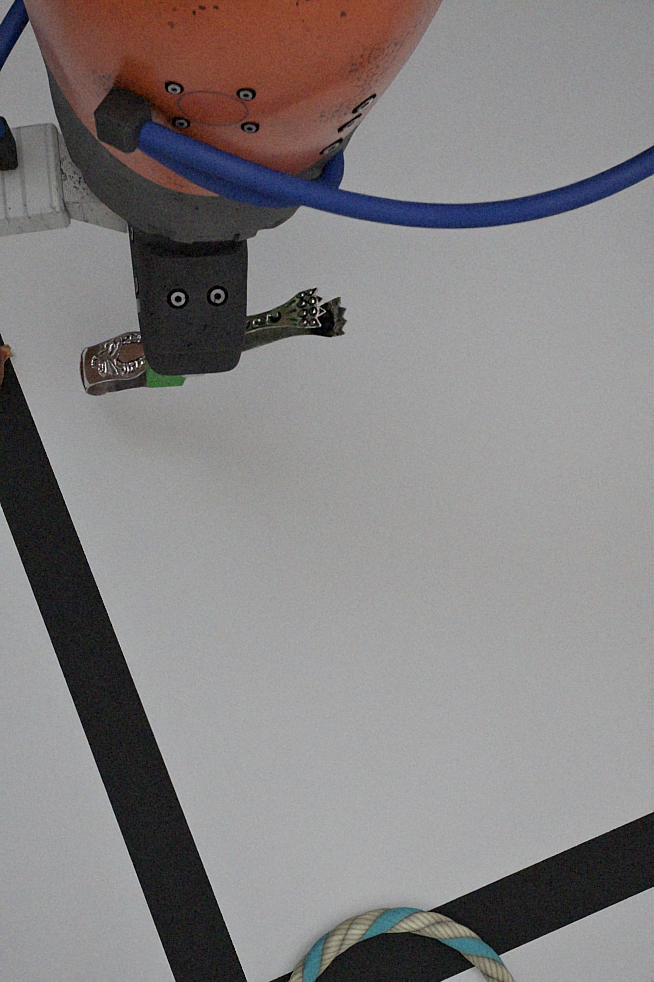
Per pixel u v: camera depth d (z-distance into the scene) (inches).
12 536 29.65
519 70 32.40
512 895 27.51
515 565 29.28
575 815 27.91
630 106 32.09
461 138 31.96
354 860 27.76
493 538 29.45
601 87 32.24
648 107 32.08
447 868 27.68
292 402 30.34
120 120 15.62
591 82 32.28
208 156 16.10
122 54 15.09
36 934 27.50
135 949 27.39
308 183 16.50
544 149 31.85
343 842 27.85
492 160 31.80
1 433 30.27
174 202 18.66
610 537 29.41
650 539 29.38
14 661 28.95
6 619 29.18
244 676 28.77
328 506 29.70
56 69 16.81
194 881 27.70
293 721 28.51
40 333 30.88
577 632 28.88
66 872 27.80
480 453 29.95
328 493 29.78
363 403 30.30
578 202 16.92
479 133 31.99
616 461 29.85
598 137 31.90
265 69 14.97
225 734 28.46
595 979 27.09
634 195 31.50
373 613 29.07
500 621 28.98
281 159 17.34
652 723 28.36
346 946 26.99
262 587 29.26
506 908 27.45
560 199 16.89
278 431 30.17
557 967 27.16
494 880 27.61
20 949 27.43
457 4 32.89
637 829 27.80
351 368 30.52
